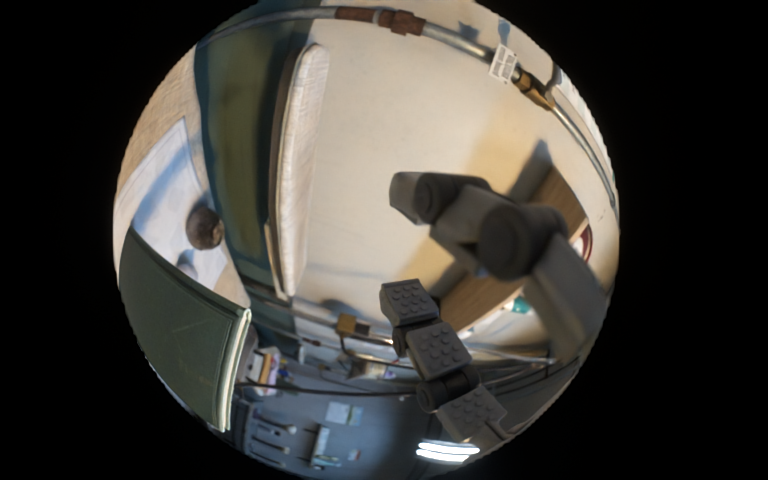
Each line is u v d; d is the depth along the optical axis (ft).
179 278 0.415
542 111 0.758
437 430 5.447
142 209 0.494
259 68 0.902
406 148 1.181
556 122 0.754
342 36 0.756
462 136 1.051
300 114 0.718
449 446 3.014
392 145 1.185
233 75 0.920
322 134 1.205
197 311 0.392
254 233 2.011
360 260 1.968
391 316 0.266
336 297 2.573
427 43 0.720
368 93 0.990
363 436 5.079
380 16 0.518
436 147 1.136
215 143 1.324
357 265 2.030
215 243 0.956
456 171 1.211
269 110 1.118
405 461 4.170
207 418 0.224
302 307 3.059
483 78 0.777
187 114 0.596
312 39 0.773
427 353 0.202
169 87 0.342
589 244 0.813
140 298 0.320
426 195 0.170
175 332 0.338
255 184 1.564
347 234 1.764
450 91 0.889
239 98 1.054
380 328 3.056
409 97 0.967
